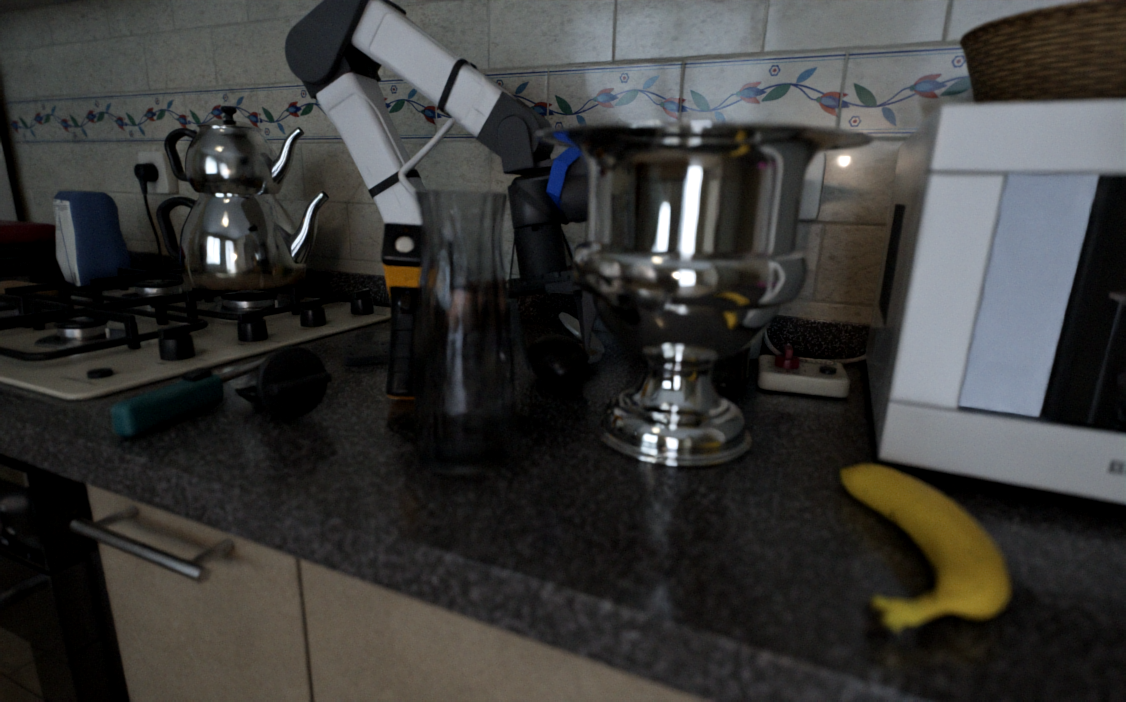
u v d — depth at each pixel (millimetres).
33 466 559
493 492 433
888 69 726
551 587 332
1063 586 344
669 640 308
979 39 510
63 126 1391
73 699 616
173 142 942
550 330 937
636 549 369
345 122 708
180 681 603
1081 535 398
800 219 782
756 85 788
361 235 1111
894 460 464
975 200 405
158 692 627
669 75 829
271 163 933
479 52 934
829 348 811
